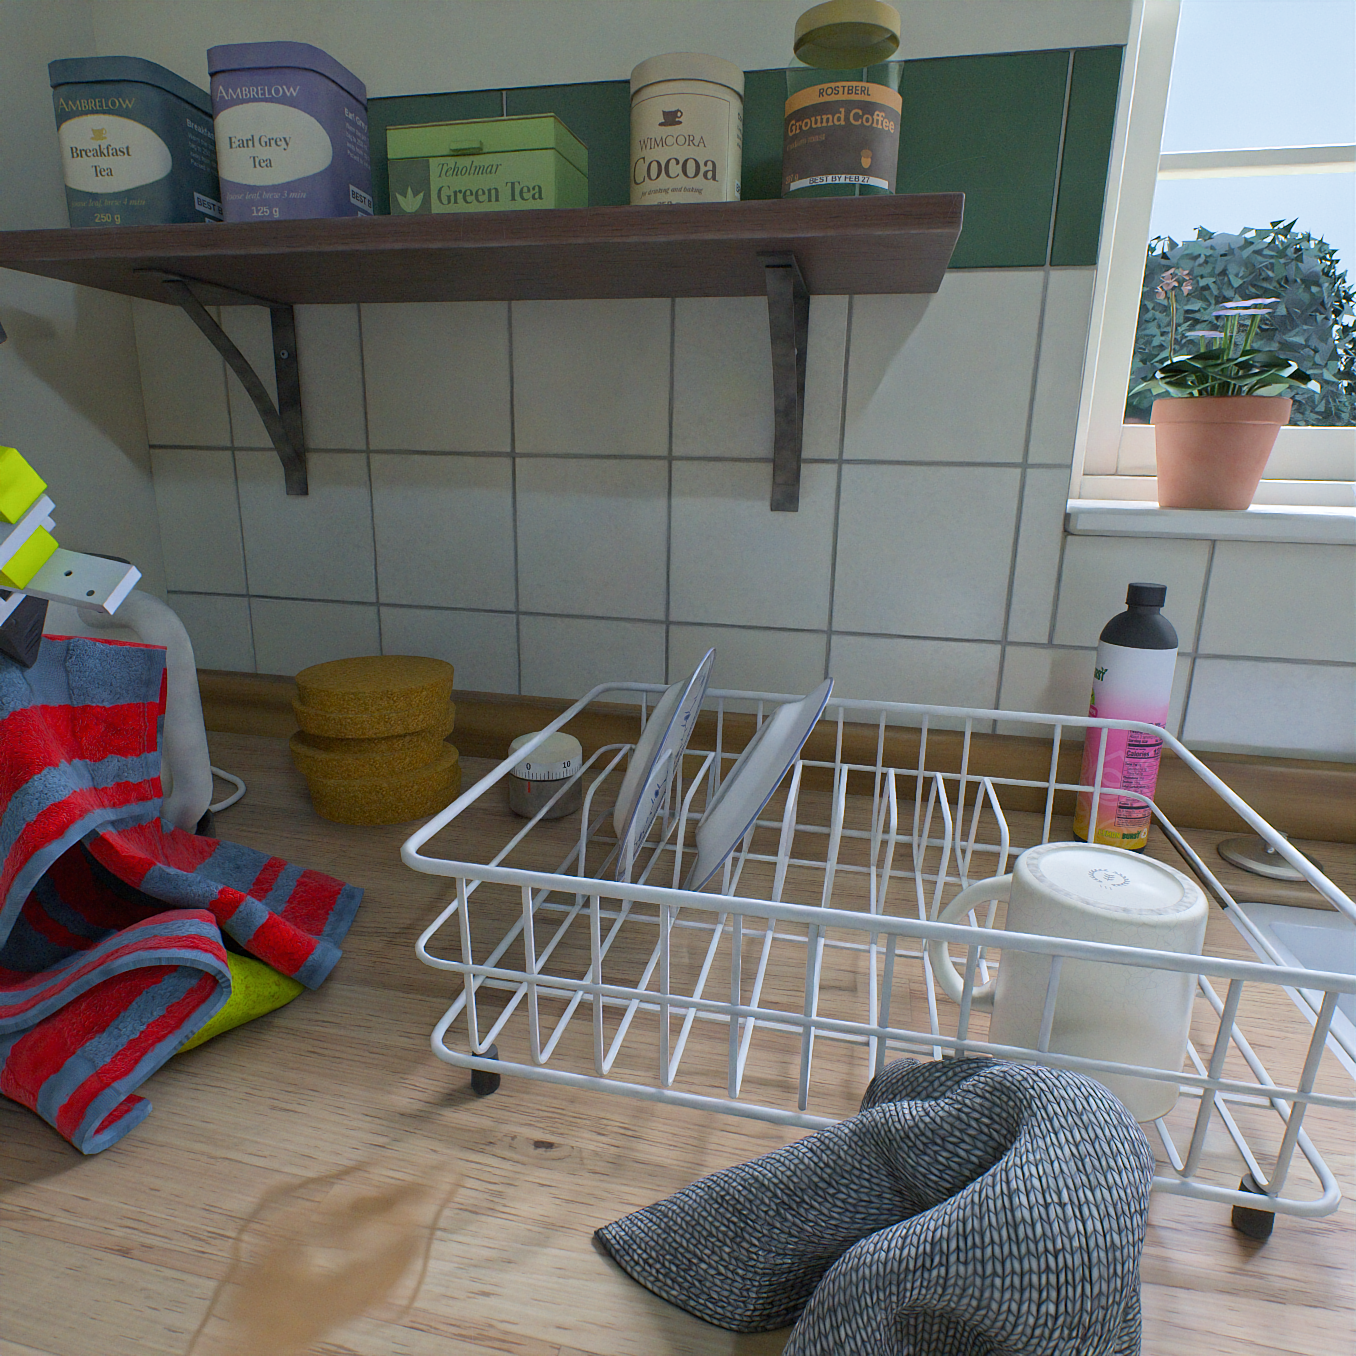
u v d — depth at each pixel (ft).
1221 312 2.271
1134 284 2.814
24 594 1.153
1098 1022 1.176
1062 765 2.435
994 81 2.168
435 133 2.041
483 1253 1.074
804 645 2.611
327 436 2.788
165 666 1.527
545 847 2.189
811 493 2.501
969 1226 0.764
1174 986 1.161
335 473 2.813
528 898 1.192
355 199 2.224
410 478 2.760
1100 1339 0.755
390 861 2.096
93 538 2.764
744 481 2.534
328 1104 1.314
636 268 2.070
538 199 2.017
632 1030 1.498
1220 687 2.388
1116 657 2.096
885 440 2.424
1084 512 2.299
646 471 2.591
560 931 1.660
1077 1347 0.749
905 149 2.245
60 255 2.111
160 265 2.151
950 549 2.455
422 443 2.724
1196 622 2.362
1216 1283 1.055
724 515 2.570
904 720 2.600
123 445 2.849
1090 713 2.195
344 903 1.835
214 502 2.935
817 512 2.510
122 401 2.833
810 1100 1.343
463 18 2.402
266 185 2.098
